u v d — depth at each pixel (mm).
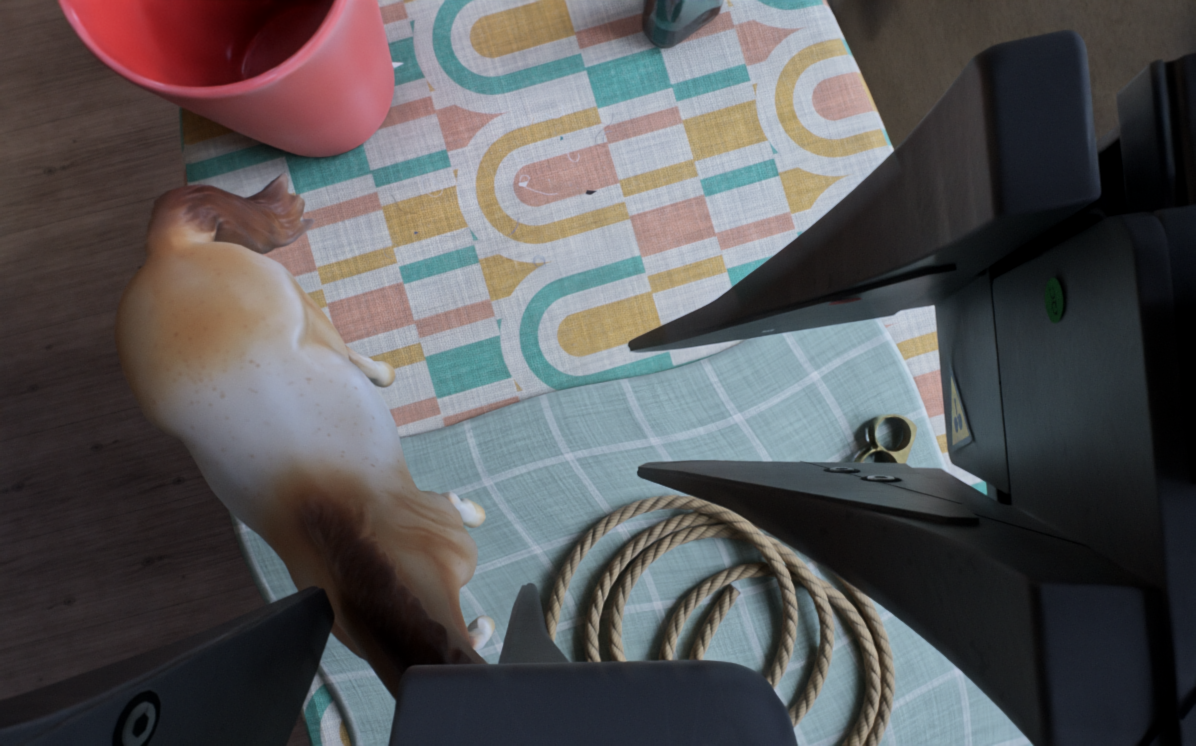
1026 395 102
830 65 327
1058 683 69
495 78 324
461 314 321
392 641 130
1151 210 74
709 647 318
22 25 1224
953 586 89
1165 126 71
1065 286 84
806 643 318
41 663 1196
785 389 321
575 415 319
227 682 103
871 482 134
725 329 142
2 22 1224
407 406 320
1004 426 115
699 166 325
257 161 322
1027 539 88
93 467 1206
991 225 74
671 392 320
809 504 122
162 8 268
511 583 317
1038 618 70
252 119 249
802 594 319
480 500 318
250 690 110
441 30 325
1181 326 66
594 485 319
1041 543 86
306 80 236
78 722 74
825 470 153
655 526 314
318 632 136
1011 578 74
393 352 321
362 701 315
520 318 322
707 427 320
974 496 121
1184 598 65
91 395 1209
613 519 312
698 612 318
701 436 320
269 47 314
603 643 317
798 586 319
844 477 142
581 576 318
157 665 89
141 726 84
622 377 322
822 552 120
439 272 322
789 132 325
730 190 324
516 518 318
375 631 132
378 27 268
